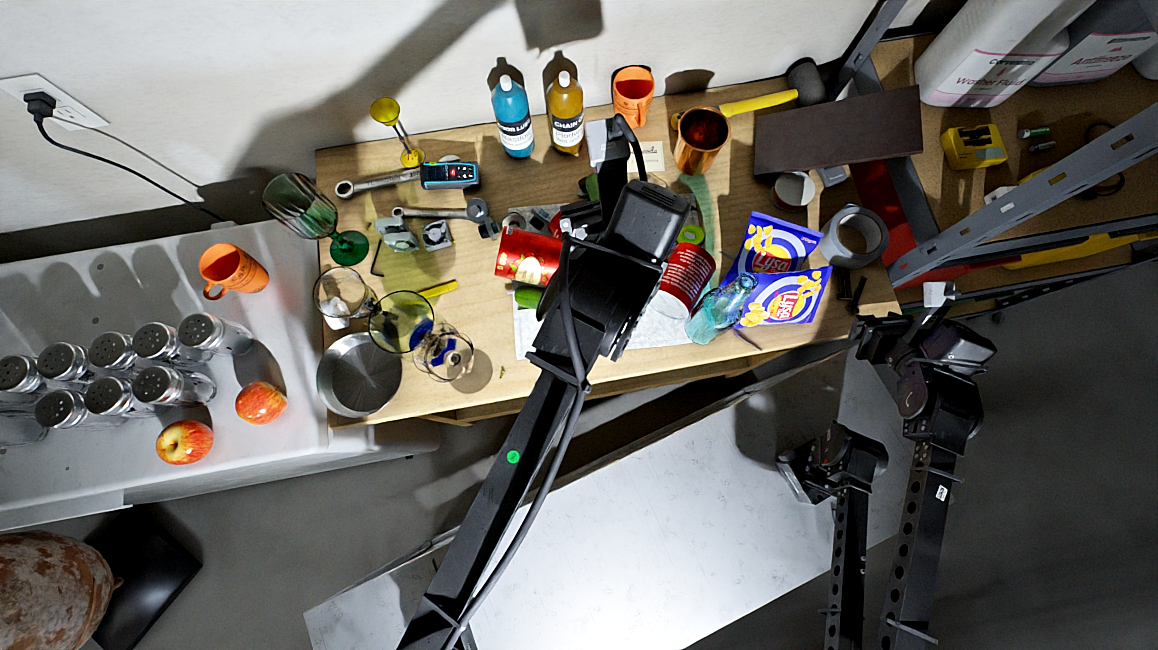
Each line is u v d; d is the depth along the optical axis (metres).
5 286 0.954
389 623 0.871
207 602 1.579
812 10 0.863
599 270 0.404
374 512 1.648
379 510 1.649
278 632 1.557
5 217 1.004
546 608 0.877
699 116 0.883
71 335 0.929
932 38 0.919
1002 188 0.799
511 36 0.801
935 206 0.831
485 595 0.352
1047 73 0.857
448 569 0.366
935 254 0.828
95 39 0.681
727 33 0.878
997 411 1.731
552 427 0.367
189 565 1.566
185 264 0.965
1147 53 0.875
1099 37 0.780
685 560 0.897
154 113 0.820
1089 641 1.549
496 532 0.365
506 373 0.859
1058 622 1.562
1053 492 1.662
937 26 0.958
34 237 1.085
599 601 0.880
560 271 0.346
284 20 0.704
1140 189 0.839
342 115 0.901
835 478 0.782
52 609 1.172
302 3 0.685
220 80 0.782
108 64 0.721
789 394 0.974
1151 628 1.558
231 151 0.939
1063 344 1.792
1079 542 1.622
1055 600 1.578
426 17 0.740
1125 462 1.687
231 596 1.583
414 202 0.943
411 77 0.845
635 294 0.402
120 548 1.574
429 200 0.944
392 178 0.947
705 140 0.936
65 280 0.957
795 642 1.549
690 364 0.875
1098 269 1.270
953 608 1.573
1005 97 0.852
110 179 0.953
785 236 0.815
